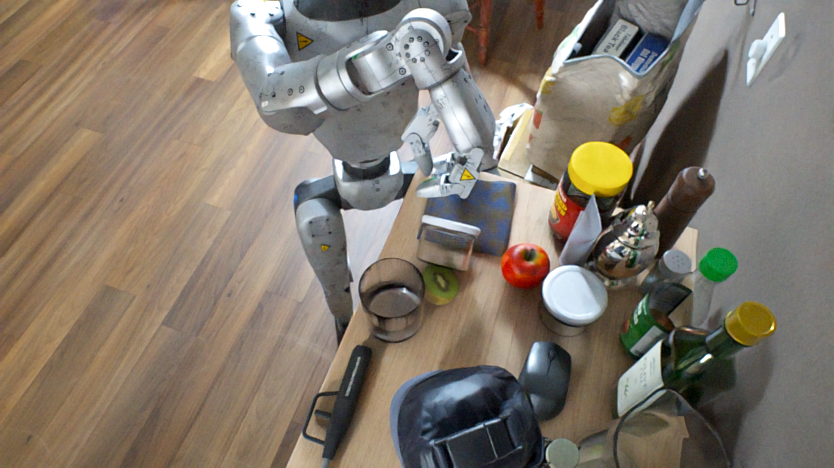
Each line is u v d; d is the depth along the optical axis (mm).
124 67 2320
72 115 2165
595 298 703
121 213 1909
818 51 757
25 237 1852
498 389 433
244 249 1833
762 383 653
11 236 1854
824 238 612
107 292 1742
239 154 2060
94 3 2563
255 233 1868
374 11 736
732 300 802
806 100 751
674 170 1333
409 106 880
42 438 1497
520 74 2312
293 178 1999
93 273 1779
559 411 673
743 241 823
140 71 2307
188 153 2061
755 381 670
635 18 1359
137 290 1747
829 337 552
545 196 871
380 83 543
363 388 702
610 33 1350
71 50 2379
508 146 1611
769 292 700
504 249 809
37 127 2129
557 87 1274
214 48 2391
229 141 2095
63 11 2529
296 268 1795
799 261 650
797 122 759
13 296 1731
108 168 2019
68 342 1649
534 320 755
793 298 640
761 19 1025
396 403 564
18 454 1474
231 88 2254
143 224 1885
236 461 1470
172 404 1551
